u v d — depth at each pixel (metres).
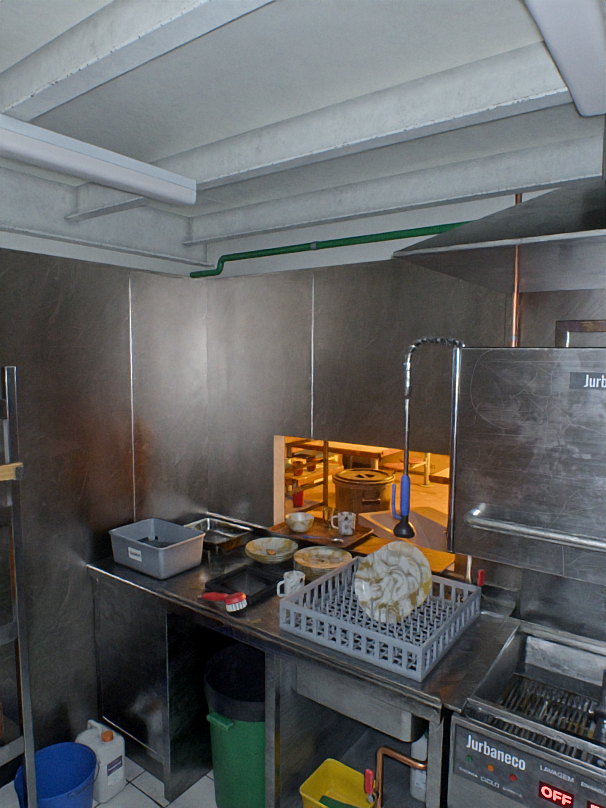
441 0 1.011
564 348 1.135
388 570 1.862
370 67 1.256
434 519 3.098
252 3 0.813
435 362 2.085
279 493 2.649
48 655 2.197
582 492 1.132
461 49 1.176
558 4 0.697
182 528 2.400
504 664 1.687
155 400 2.562
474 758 1.339
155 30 0.883
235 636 1.810
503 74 1.188
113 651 2.292
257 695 2.358
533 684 1.727
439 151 1.776
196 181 1.696
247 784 1.990
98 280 2.284
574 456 1.137
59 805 1.857
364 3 1.023
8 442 1.594
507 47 1.164
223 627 1.841
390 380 2.204
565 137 1.644
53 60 1.146
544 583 1.810
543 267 1.343
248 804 2.001
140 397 2.493
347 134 1.428
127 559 2.271
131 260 2.411
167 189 1.577
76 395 2.234
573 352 1.124
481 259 1.243
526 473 1.197
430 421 2.115
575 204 1.166
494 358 1.221
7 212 1.965
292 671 1.792
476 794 1.345
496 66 1.195
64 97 1.117
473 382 1.253
